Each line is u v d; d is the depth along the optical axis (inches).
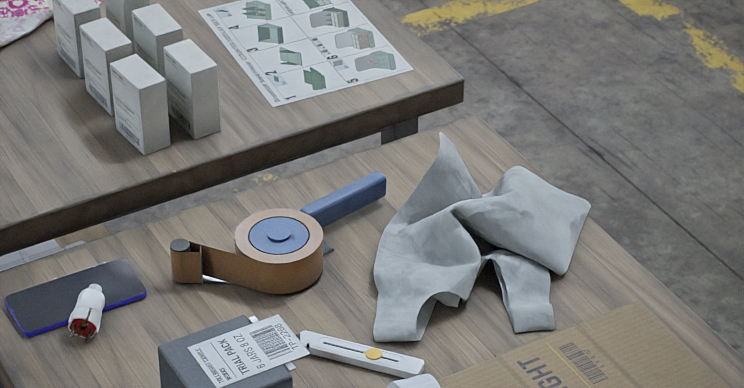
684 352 80.94
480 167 92.83
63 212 87.55
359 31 100.54
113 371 80.20
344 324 82.83
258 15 101.89
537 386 79.10
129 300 83.83
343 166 92.85
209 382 75.36
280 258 83.36
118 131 92.59
